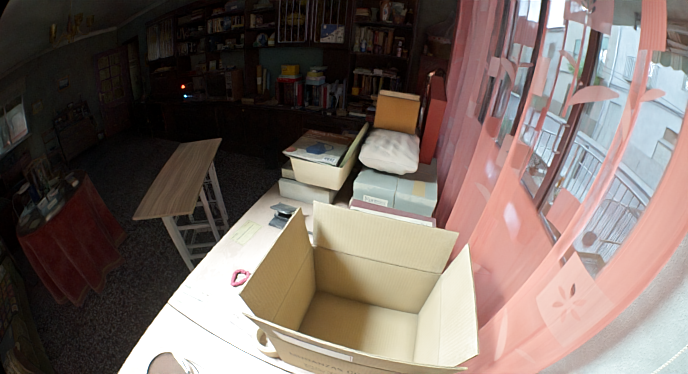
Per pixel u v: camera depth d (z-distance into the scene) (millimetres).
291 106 2569
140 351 391
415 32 2030
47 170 1768
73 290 742
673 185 79
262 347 491
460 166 957
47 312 523
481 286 524
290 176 1070
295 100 2581
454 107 1258
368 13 1961
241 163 2810
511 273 448
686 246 96
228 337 528
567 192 318
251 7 2123
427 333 499
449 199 1052
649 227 106
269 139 2734
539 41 786
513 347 268
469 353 287
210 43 2407
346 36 2052
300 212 520
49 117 1681
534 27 402
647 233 108
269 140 2742
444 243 502
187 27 2493
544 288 246
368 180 943
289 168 1054
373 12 1950
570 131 558
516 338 268
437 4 1891
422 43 2163
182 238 1328
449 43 1893
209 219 1285
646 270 104
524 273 411
